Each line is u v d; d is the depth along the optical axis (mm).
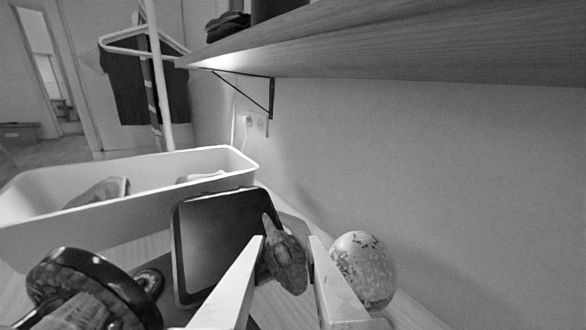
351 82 381
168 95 968
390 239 377
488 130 240
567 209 201
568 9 60
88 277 169
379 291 257
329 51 166
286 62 253
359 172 406
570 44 86
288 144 581
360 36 116
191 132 1531
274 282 365
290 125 557
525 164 220
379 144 361
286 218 555
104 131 1156
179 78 981
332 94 423
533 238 225
